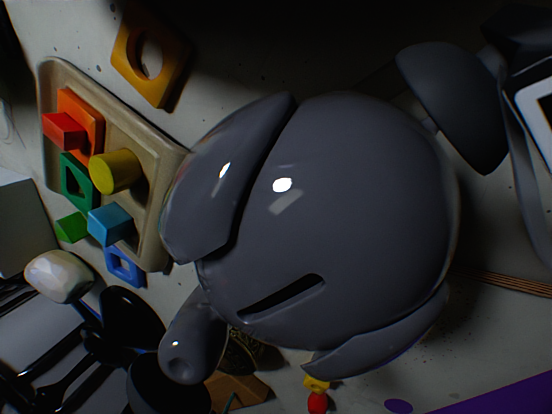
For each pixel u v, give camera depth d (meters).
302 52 0.144
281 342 0.081
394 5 0.119
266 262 0.065
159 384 0.102
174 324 0.094
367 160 0.058
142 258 0.255
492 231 0.148
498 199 0.140
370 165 0.058
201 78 0.171
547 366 0.173
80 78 0.194
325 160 0.060
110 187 0.186
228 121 0.075
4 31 0.208
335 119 0.065
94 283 0.354
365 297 0.062
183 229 0.070
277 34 0.144
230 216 0.065
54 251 0.327
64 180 0.250
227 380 0.307
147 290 0.320
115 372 0.693
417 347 0.207
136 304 0.325
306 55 0.144
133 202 0.223
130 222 0.239
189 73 0.173
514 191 0.135
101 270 0.346
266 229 0.063
